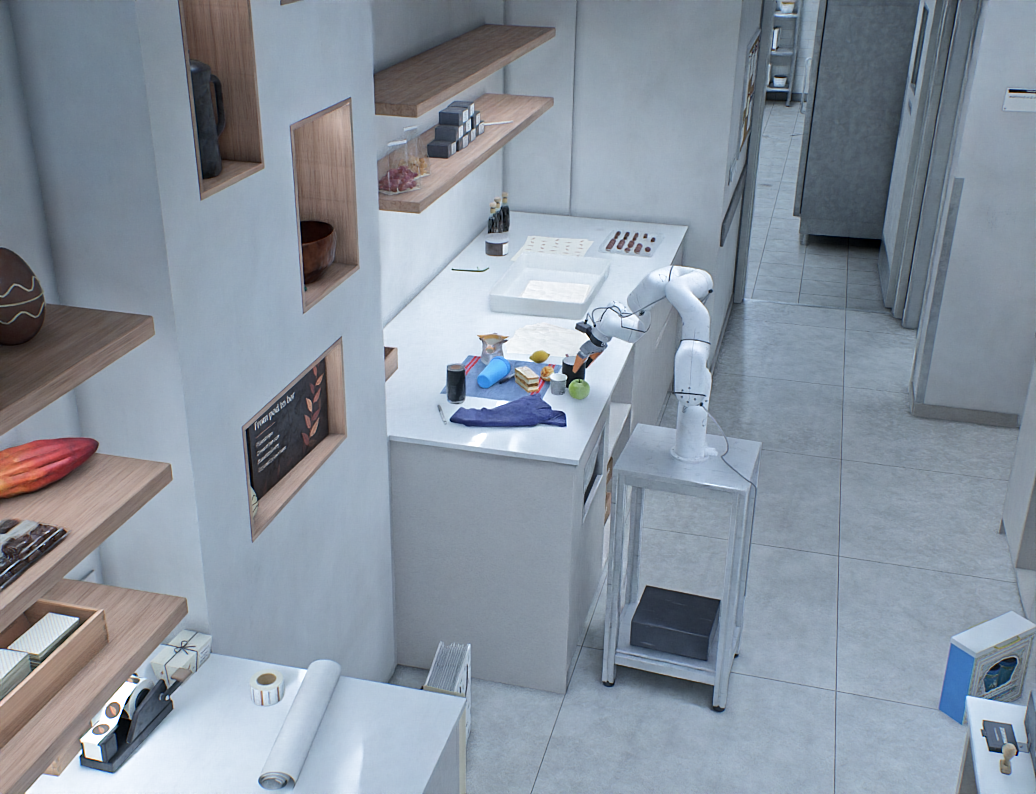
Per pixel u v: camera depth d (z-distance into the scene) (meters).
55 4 2.232
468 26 5.337
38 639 2.219
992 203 5.686
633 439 3.971
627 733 3.918
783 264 8.471
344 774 2.429
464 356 4.452
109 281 2.447
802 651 4.340
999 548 5.018
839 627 4.480
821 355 6.927
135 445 2.602
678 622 4.061
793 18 13.734
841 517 5.225
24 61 2.295
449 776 2.641
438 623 4.112
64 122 2.326
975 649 3.893
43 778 2.420
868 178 8.553
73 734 2.133
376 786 2.400
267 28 2.697
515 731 3.918
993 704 2.734
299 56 2.871
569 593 3.933
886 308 7.665
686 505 5.296
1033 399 4.741
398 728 2.556
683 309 3.630
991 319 5.903
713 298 6.216
